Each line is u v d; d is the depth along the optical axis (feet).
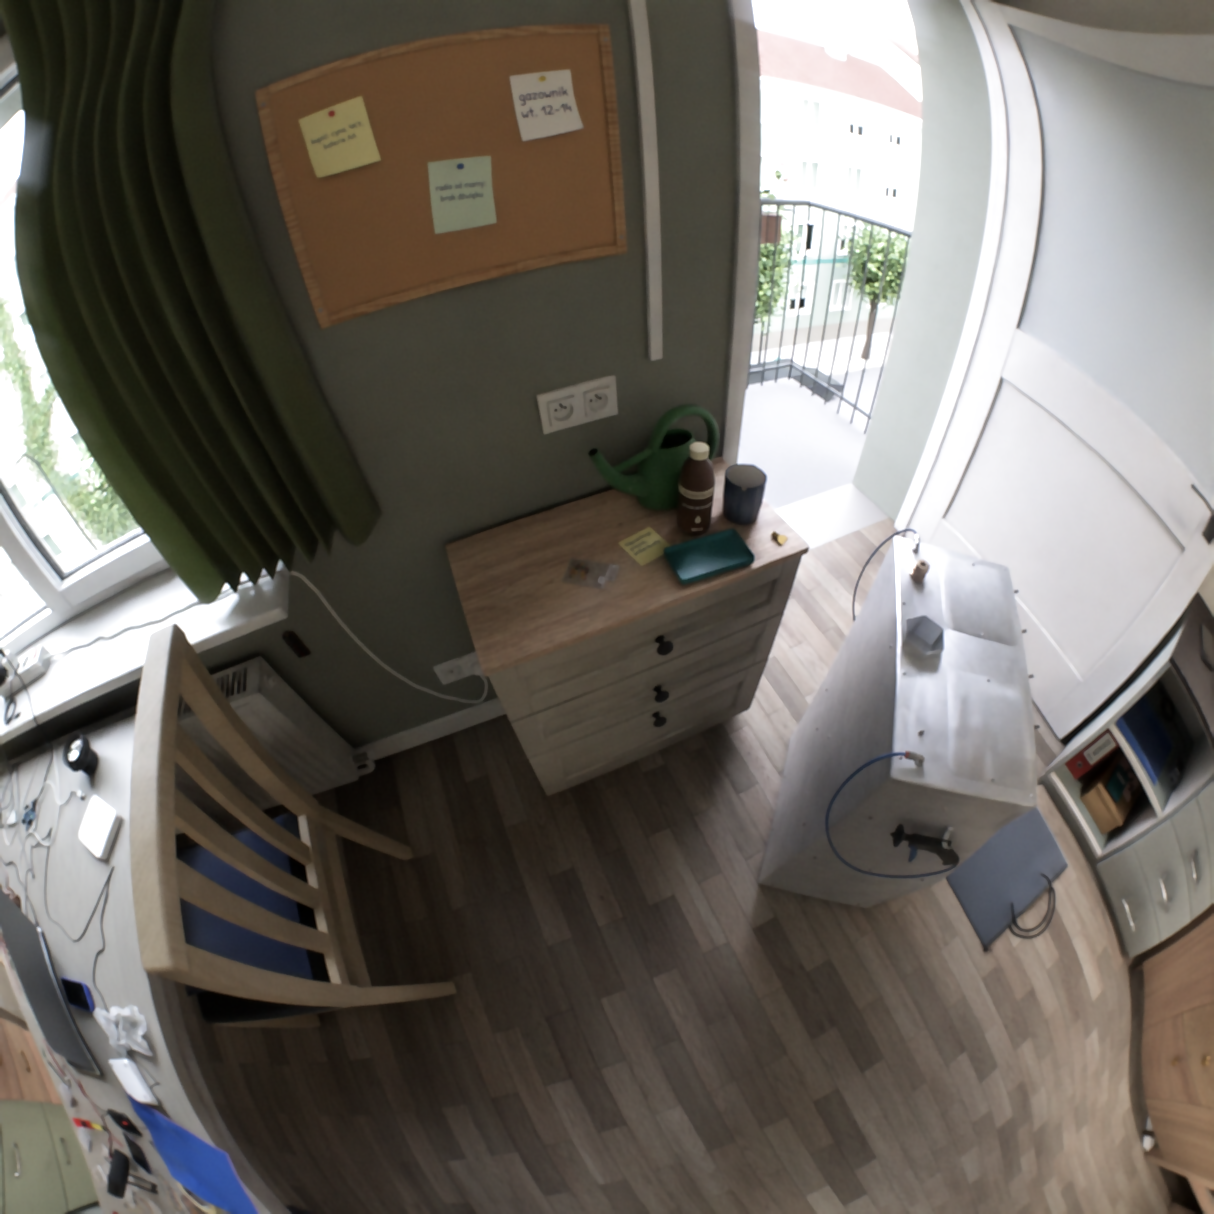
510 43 1.407
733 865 3.969
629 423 3.289
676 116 1.922
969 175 3.092
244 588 2.771
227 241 1.426
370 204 1.795
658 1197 1.974
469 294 2.324
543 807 4.484
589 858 4.140
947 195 3.513
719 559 3.013
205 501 2.233
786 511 6.797
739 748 4.686
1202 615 2.218
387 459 2.808
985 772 1.699
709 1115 2.548
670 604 2.873
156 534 2.140
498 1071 2.935
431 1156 2.300
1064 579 3.821
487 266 2.227
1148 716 2.790
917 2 1.431
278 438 2.282
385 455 2.785
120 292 1.339
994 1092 1.796
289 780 2.761
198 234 1.441
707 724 4.554
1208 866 1.081
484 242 2.133
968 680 1.990
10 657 2.246
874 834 2.261
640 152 2.030
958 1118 1.759
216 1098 2.228
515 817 4.436
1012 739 1.764
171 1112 0.798
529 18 1.329
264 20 0.772
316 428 2.263
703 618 3.182
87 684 2.356
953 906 3.344
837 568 6.045
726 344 3.096
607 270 2.484
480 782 4.685
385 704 4.387
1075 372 2.975
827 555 6.201
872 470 6.596
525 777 4.692
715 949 3.515
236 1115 2.145
